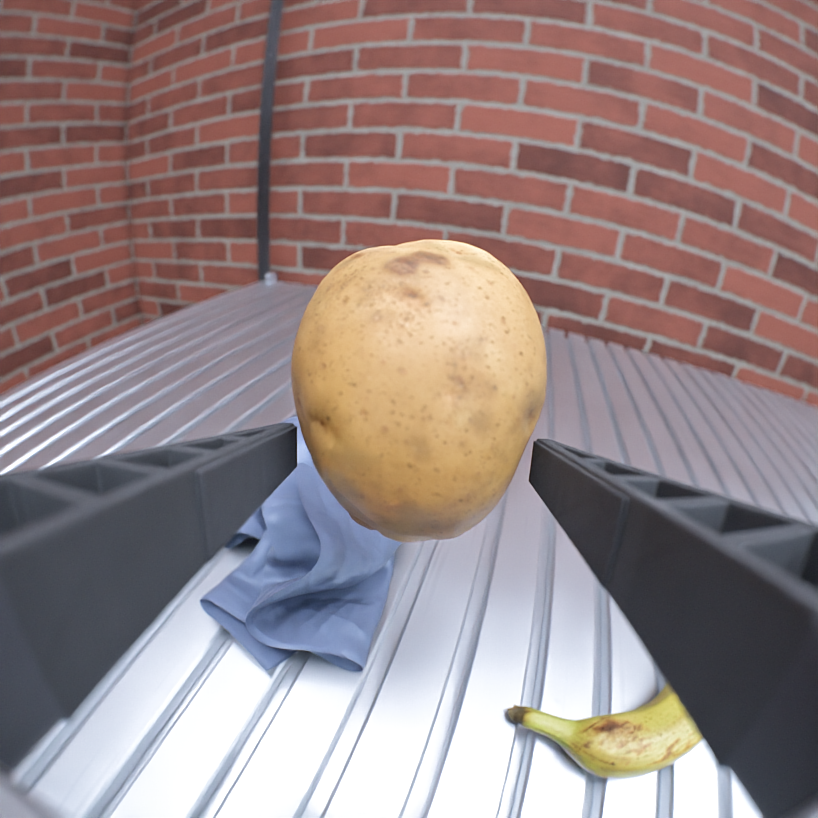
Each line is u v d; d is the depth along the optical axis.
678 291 0.594
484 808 0.097
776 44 0.286
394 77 0.568
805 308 0.496
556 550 0.228
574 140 0.538
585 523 0.065
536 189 0.602
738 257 0.520
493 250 0.680
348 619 0.157
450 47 0.513
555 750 0.119
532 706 0.147
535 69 0.494
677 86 0.421
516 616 0.185
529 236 0.647
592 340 0.627
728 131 0.422
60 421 0.284
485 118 0.566
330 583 0.153
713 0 0.297
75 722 0.097
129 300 1.001
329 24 0.534
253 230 0.809
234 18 0.555
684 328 0.619
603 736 0.108
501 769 0.113
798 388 0.564
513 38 0.474
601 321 0.674
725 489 0.291
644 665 0.152
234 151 0.725
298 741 0.119
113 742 0.094
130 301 1.006
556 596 0.197
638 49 0.412
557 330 0.651
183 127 0.723
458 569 0.213
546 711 0.137
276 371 0.413
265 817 0.086
